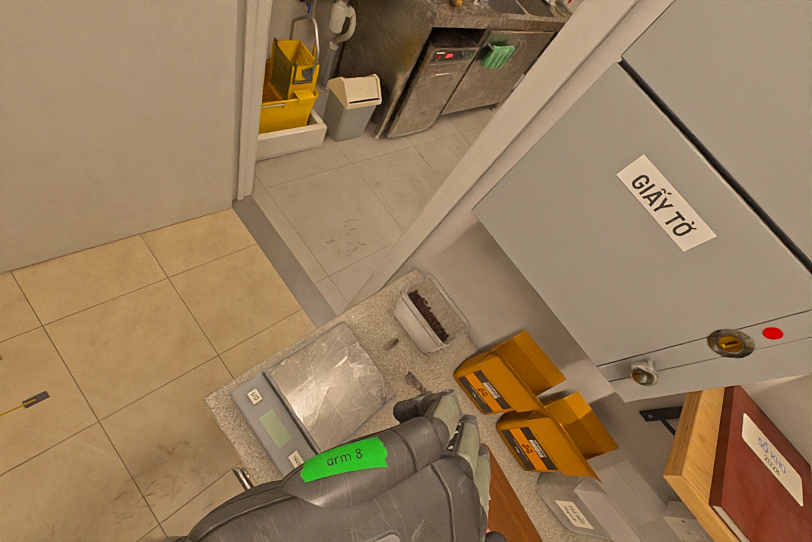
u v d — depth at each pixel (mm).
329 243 1860
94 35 813
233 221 1674
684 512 641
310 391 612
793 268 258
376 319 788
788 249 257
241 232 1667
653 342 353
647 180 297
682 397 576
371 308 795
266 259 1662
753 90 234
